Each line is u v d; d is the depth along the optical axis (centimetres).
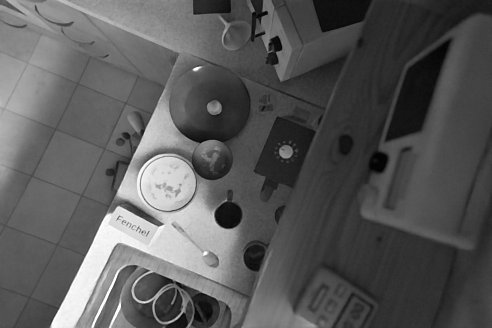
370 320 37.1
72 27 144.6
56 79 196.6
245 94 102.3
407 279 39.0
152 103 195.5
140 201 101.5
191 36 105.6
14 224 190.1
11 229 189.9
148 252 100.3
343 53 99.2
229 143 102.9
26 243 189.3
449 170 28.2
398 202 30.4
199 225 100.9
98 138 193.9
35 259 188.6
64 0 106.9
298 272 39.1
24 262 188.5
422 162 28.8
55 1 119.6
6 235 189.7
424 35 41.3
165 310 112.6
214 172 101.4
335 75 104.6
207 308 113.7
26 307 186.7
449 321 37.3
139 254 99.9
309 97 104.1
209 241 100.6
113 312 111.8
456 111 28.6
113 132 194.1
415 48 41.2
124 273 105.7
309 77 104.6
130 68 177.7
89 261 100.2
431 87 31.6
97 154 193.1
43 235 189.6
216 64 105.0
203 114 102.9
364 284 39.0
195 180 100.6
